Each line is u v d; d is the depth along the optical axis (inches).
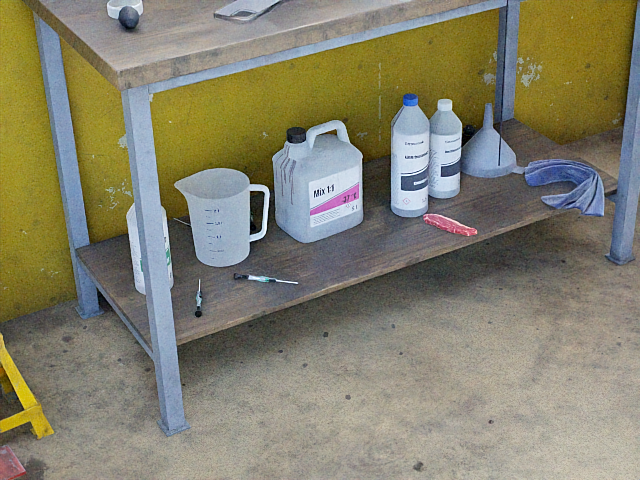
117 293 106.12
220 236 107.33
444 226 113.58
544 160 122.62
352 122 127.43
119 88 83.38
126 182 116.72
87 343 113.25
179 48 85.77
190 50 85.40
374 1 92.72
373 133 129.53
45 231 114.60
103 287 107.42
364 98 126.82
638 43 110.78
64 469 98.41
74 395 106.63
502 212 116.23
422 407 103.92
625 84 145.97
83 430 102.54
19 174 110.57
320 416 103.28
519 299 117.46
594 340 111.41
